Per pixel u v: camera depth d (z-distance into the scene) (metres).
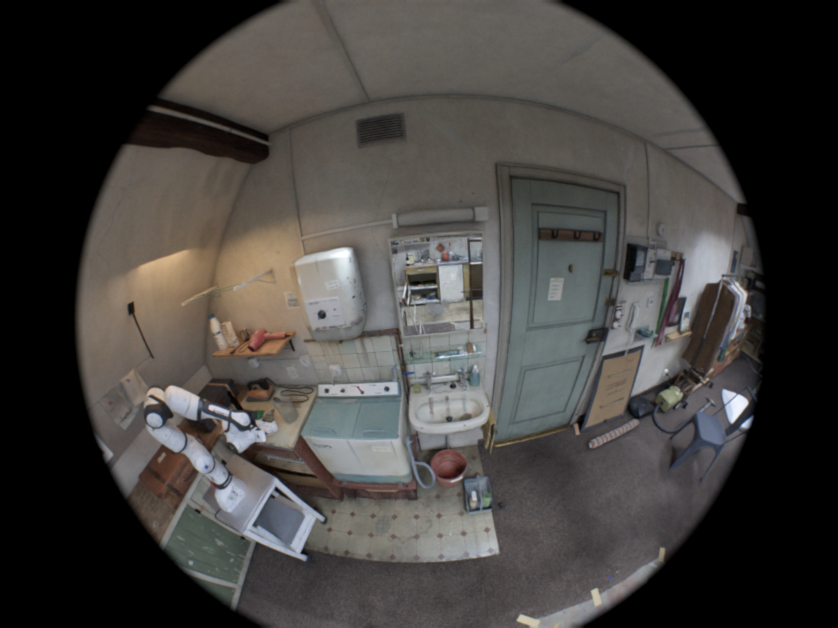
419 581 0.774
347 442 1.038
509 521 1.097
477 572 0.792
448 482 1.357
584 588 0.454
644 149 0.735
